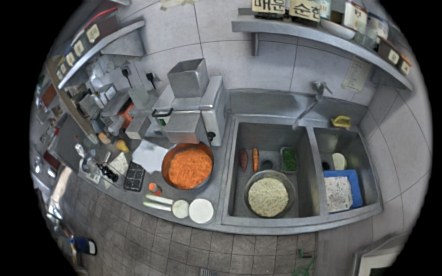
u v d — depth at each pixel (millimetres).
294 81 589
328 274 549
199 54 541
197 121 473
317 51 442
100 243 897
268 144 870
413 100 174
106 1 208
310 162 614
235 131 715
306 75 549
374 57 193
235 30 259
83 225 980
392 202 287
